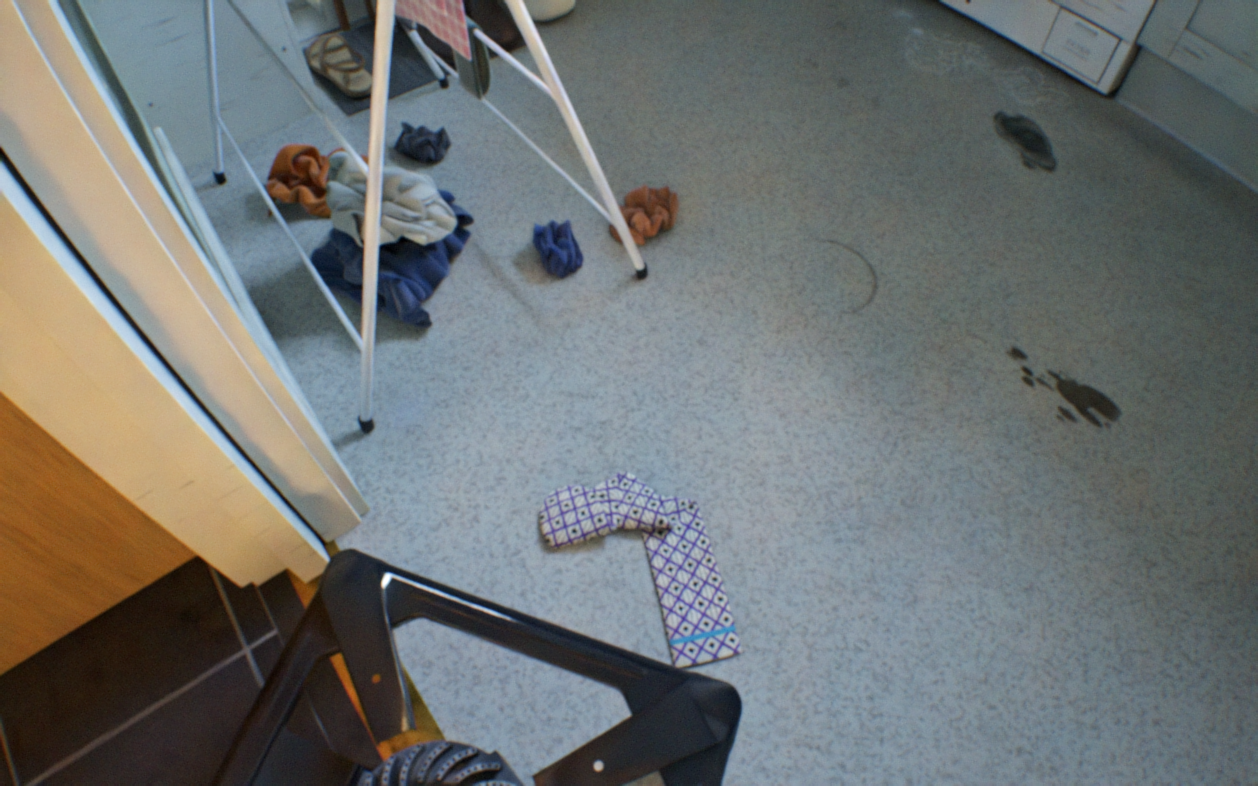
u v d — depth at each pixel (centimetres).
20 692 71.8
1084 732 70.8
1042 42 140.4
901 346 100.1
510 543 83.3
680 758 54.7
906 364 98.3
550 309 103.8
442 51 137.7
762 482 87.9
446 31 72.6
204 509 66.1
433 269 102.3
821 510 85.8
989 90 137.4
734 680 74.7
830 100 133.8
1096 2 126.5
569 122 77.1
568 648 60.2
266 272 108.1
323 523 79.9
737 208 116.2
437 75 132.8
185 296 49.9
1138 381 96.8
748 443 91.1
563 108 75.1
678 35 146.8
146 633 76.5
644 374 97.2
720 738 55.7
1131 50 127.1
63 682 72.9
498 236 112.4
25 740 68.9
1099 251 111.7
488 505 86.1
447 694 73.7
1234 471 88.4
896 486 87.6
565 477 88.2
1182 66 118.0
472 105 132.4
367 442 91.0
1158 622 77.2
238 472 60.4
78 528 67.2
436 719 72.3
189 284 49.7
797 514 85.5
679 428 92.3
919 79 138.8
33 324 43.5
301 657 59.4
